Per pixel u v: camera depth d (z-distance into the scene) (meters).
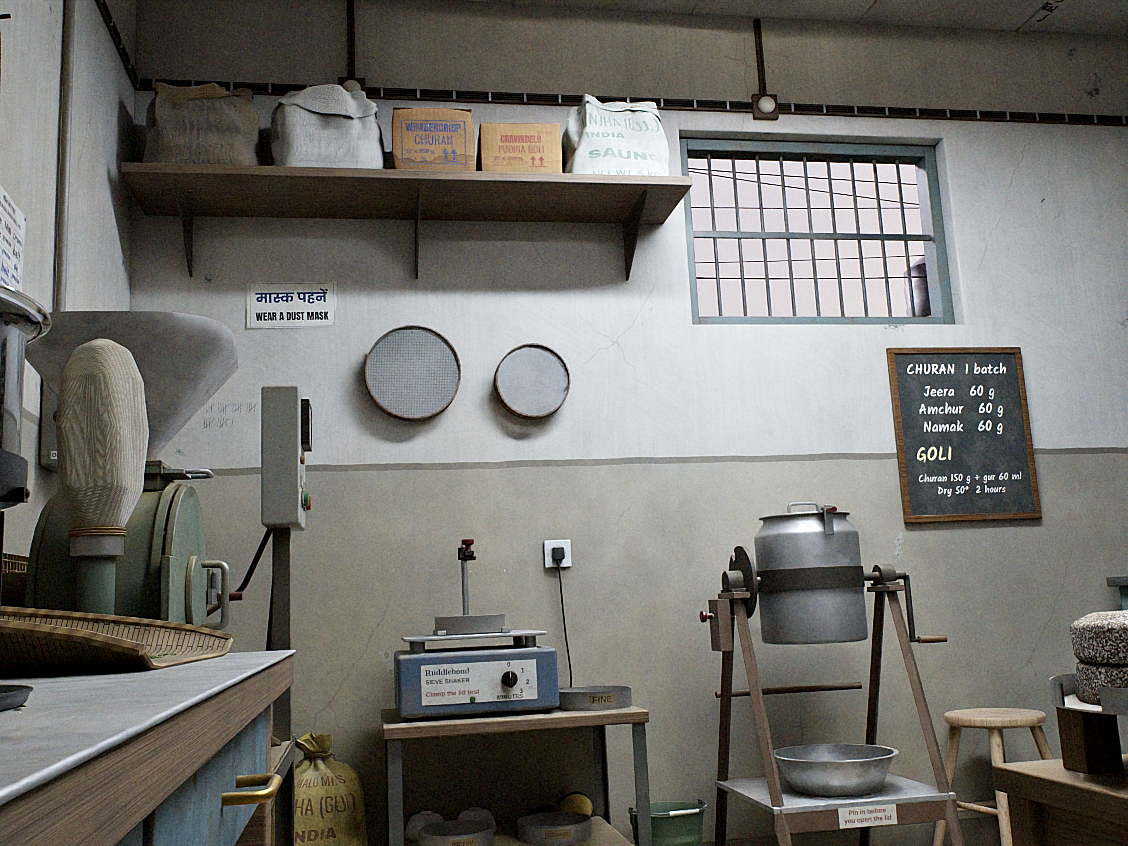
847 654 3.456
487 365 3.425
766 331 3.610
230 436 3.248
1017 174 3.891
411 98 3.532
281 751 1.928
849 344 3.655
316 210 3.344
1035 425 3.720
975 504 3.612
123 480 1.417
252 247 3.365
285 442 2.111
